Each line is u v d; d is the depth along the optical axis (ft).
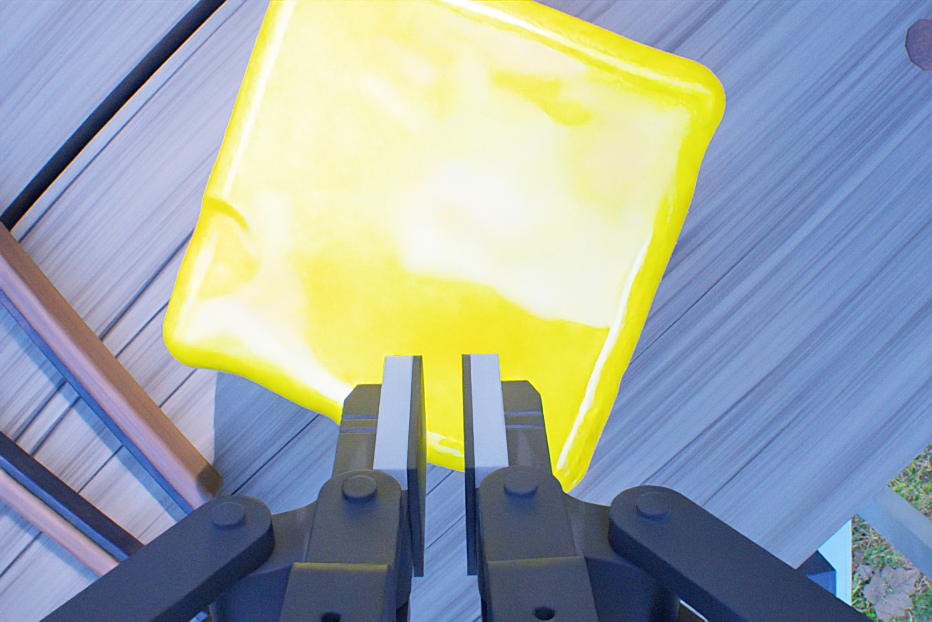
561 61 0.662
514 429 0.536
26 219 0.990
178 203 0.993
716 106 0.675
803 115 0.996
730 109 0.993
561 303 0.691
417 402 0.537
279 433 1.039
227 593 0.439
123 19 0.957
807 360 1.043
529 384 0.576
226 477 1.046
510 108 0.666
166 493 1.047
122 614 0.388
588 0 0.970
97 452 1.037
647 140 0.673
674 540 0.427
